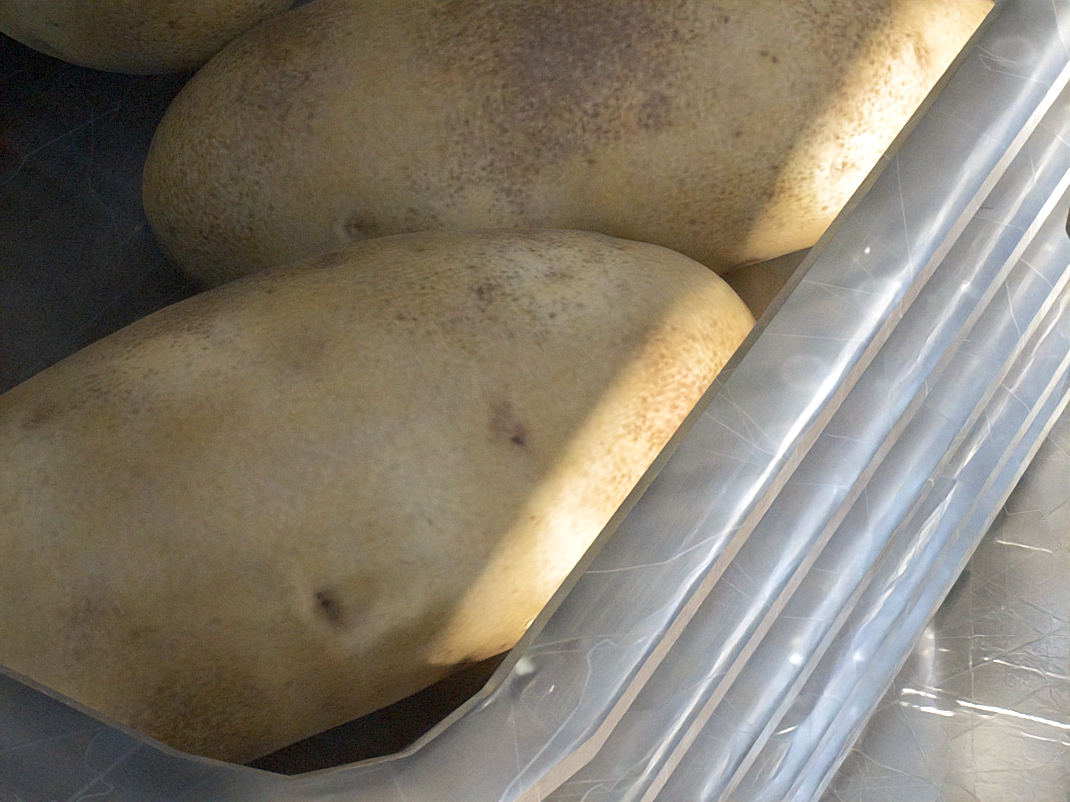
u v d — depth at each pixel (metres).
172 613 0.417
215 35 0.502
